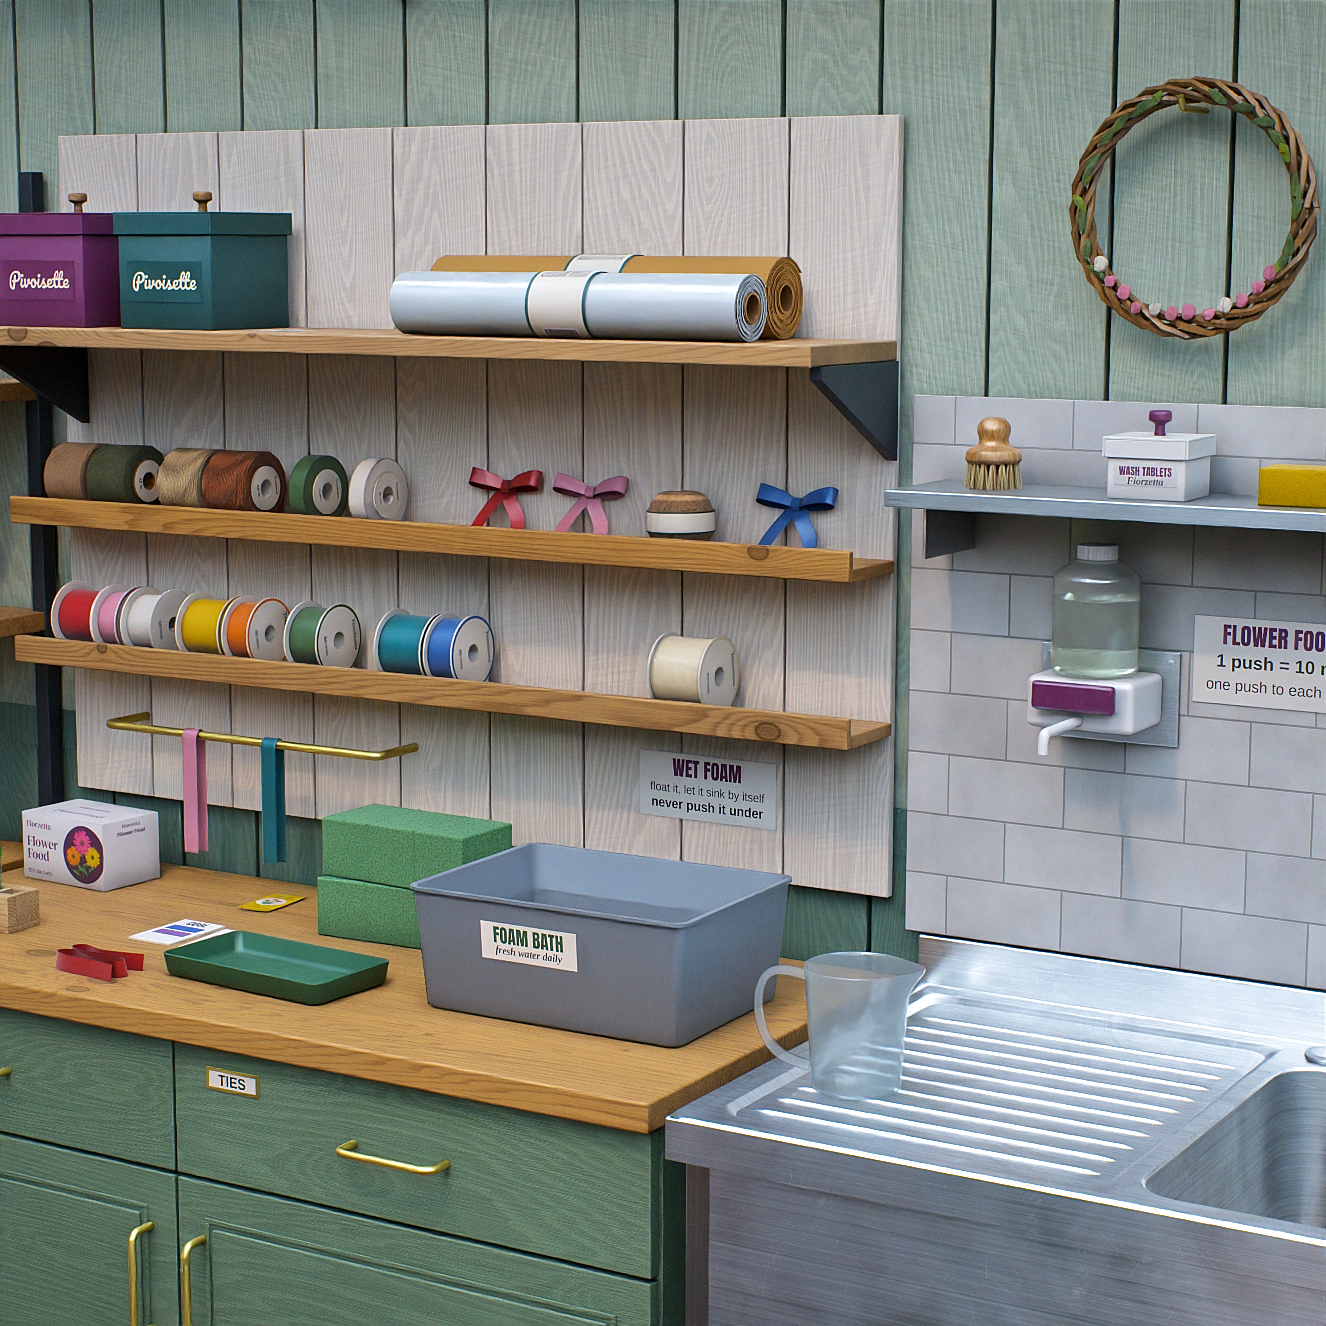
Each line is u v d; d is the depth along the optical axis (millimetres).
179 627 3722
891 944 3362
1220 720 3085
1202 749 3100
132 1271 3245
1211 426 3045
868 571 3208
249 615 3671
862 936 3382
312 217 3651
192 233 3514
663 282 3152
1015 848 3238
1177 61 3028
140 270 3572
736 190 3313
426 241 3560
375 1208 3086
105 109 3841
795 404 3309
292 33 3655
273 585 3769
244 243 3564
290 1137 3138
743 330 3167
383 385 3626
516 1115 2965
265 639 3686
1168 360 3078
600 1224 2926
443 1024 3137
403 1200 3063
